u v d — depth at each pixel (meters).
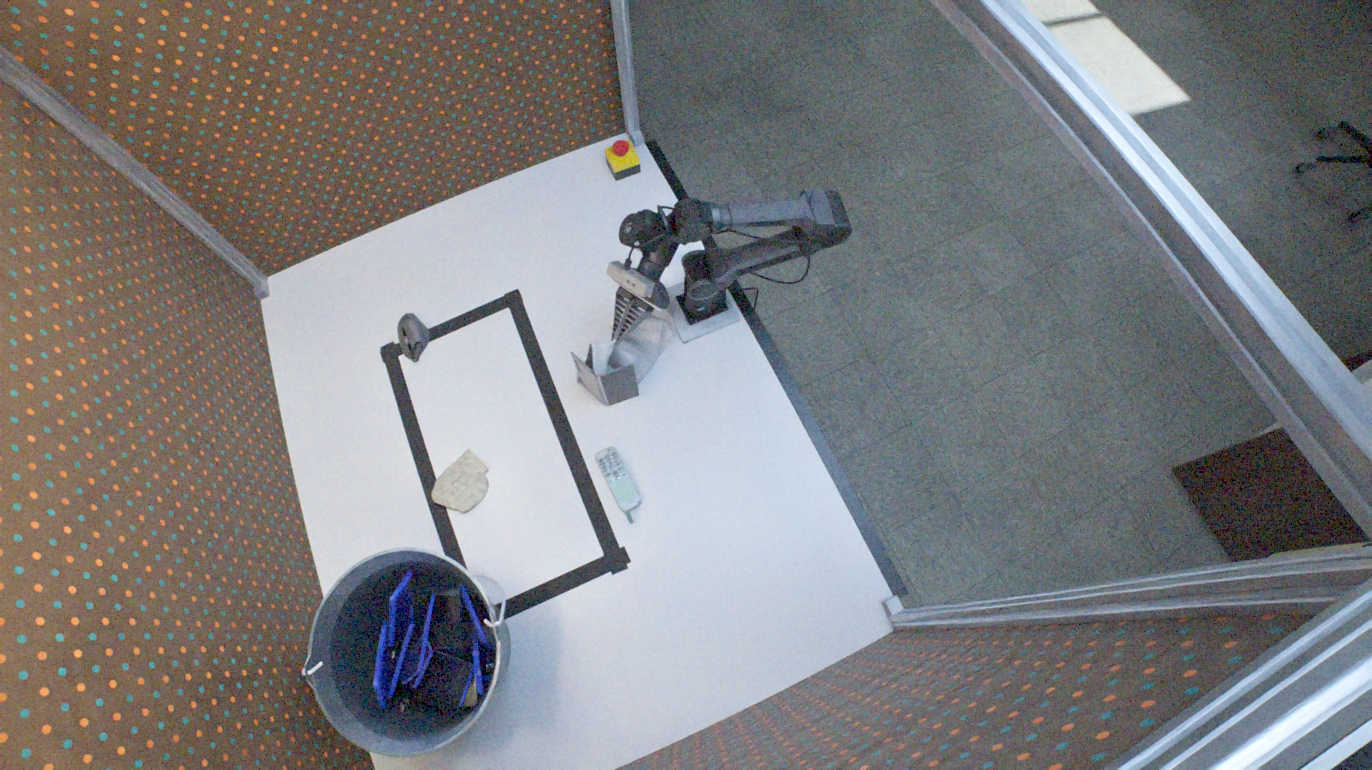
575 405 1.292
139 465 0.793
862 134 2.707
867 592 1.157
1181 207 0.324
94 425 0.738
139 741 0.616
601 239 1.435
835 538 1.194
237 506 0.992
